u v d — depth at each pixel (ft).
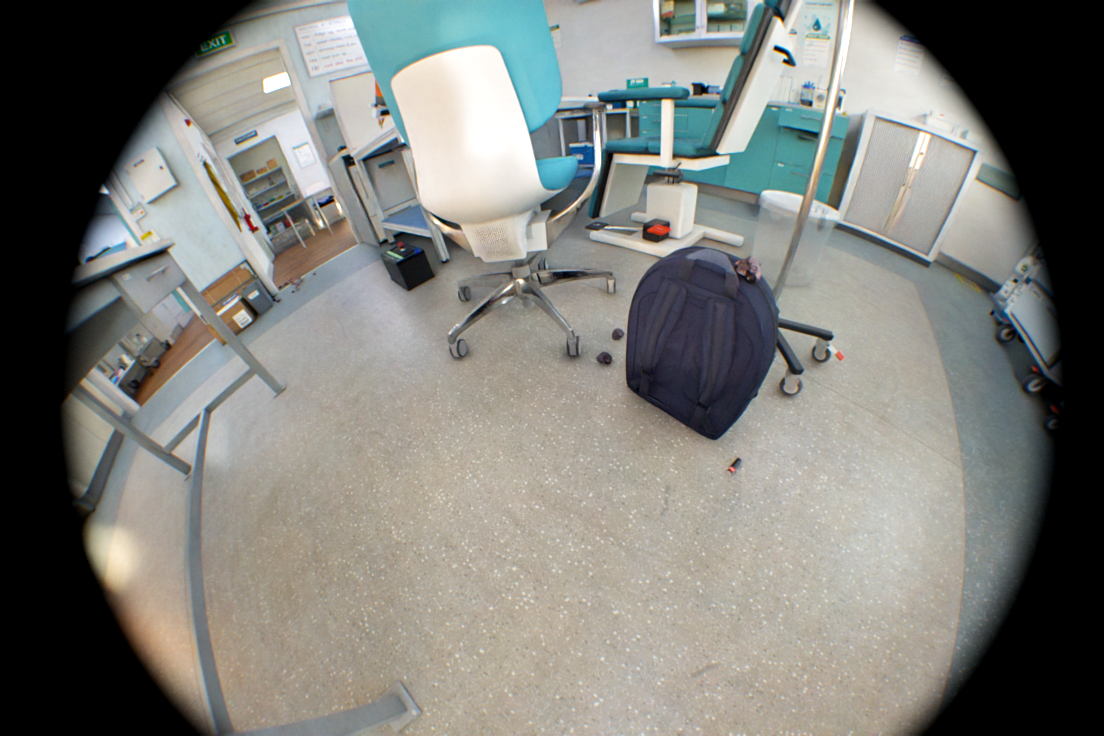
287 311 5.565
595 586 1.659
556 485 2.170
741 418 2.343
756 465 2.040
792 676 1.049
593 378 2.852
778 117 4.574
